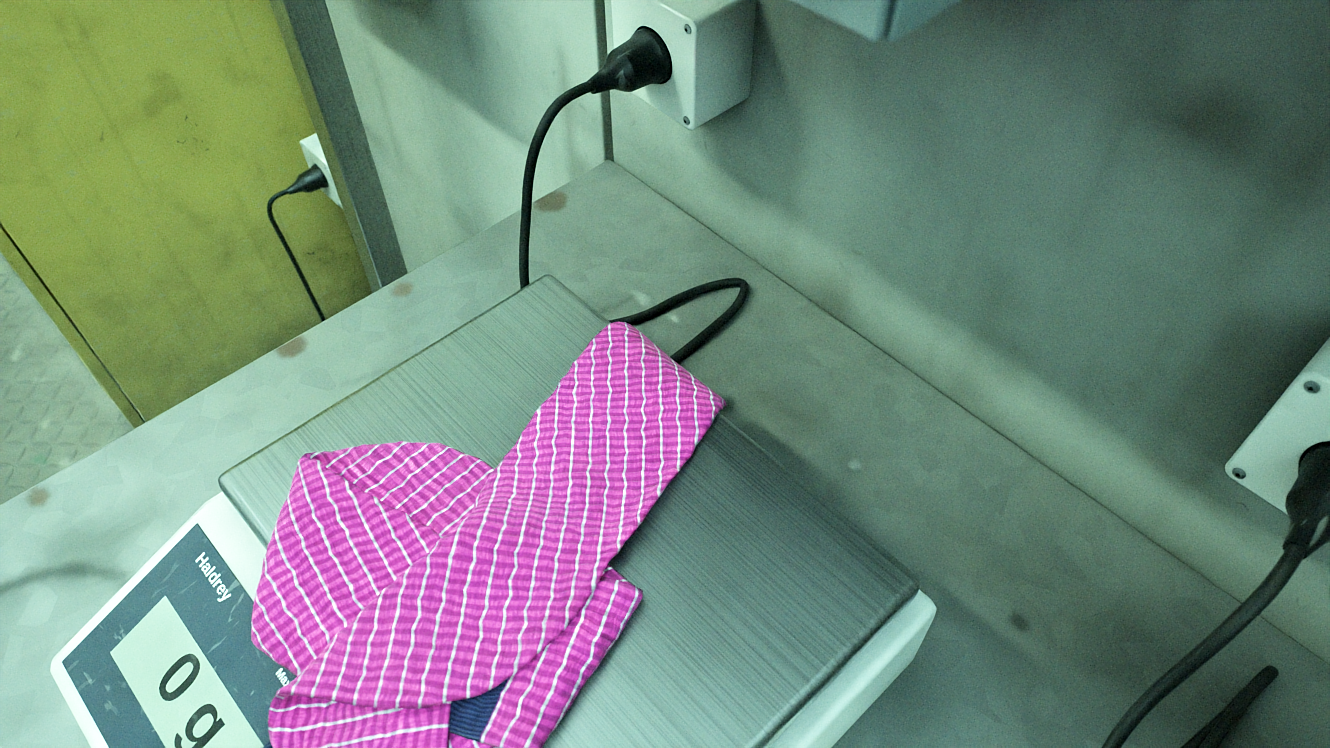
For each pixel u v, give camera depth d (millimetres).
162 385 1491
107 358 1396
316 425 524
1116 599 578
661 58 616
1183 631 565
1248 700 525
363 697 413
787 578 466
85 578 585
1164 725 530
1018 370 614
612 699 428
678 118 648
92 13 1119
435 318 724
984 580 586
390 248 1147
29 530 607
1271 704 537
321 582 453
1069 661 553
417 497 490
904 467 639
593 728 419
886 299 673
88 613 571
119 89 1190
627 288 745
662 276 753
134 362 1432
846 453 646
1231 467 464
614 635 437
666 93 642
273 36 1290
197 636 488
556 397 531
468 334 567
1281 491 450
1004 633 564
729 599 459
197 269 1415
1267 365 481
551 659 422
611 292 742
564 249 773
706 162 745
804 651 442
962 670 550
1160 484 577
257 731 458
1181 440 547
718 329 718
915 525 610
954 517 614
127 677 490
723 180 741
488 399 536
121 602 510
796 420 664
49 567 590
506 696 414
